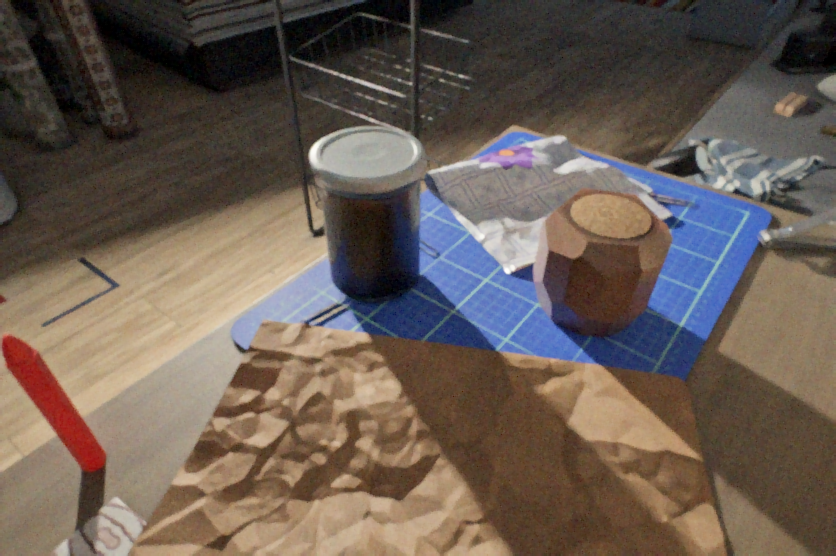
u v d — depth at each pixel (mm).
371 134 423
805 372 406
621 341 424
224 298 1770
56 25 2406
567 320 422
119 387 1501
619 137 2651
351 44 3534
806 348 424
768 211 565
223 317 1705
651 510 323
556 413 371
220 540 307
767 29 3871
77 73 2538
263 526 314
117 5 3094
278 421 367
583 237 377
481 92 3053
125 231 2038
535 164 585
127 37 3306
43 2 2344
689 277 482
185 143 2562
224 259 1921
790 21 2519
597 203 408
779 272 492
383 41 3679
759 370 407
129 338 1637
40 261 1902
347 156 396
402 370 398
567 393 384
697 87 3111
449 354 409
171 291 1793
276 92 3022
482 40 3712
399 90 3065
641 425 365
